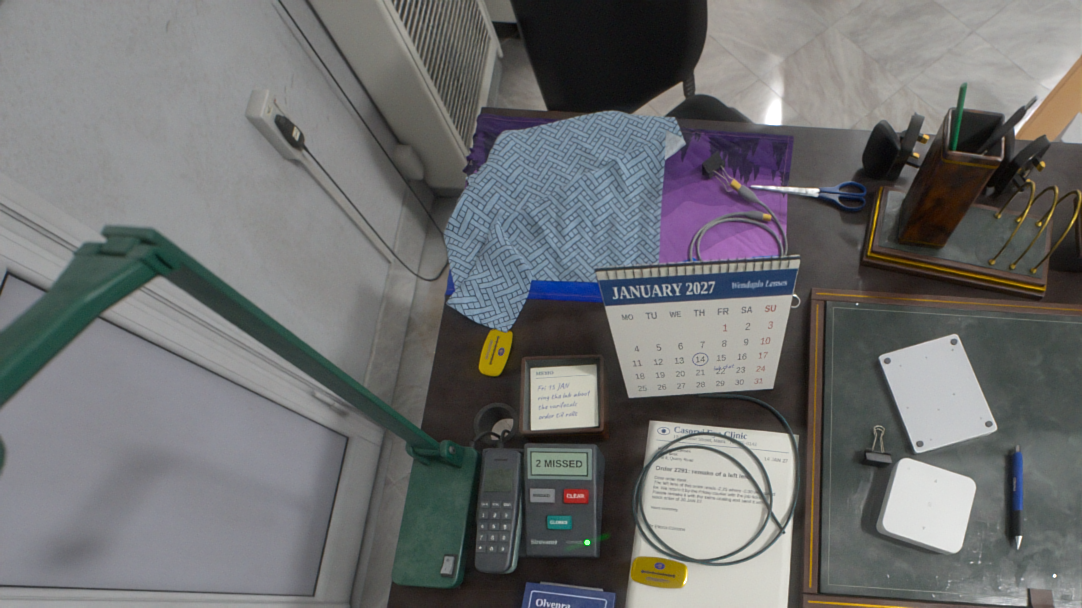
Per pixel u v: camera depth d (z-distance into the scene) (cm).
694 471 46.2
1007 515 44.0
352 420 113.7
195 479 81.0
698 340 40.2
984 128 41.2
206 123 79.2
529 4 63.2
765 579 44.3
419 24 107.2
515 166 51.8
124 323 69.2
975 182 41.3
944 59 150.4
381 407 34.4
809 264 50.6
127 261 19.1
